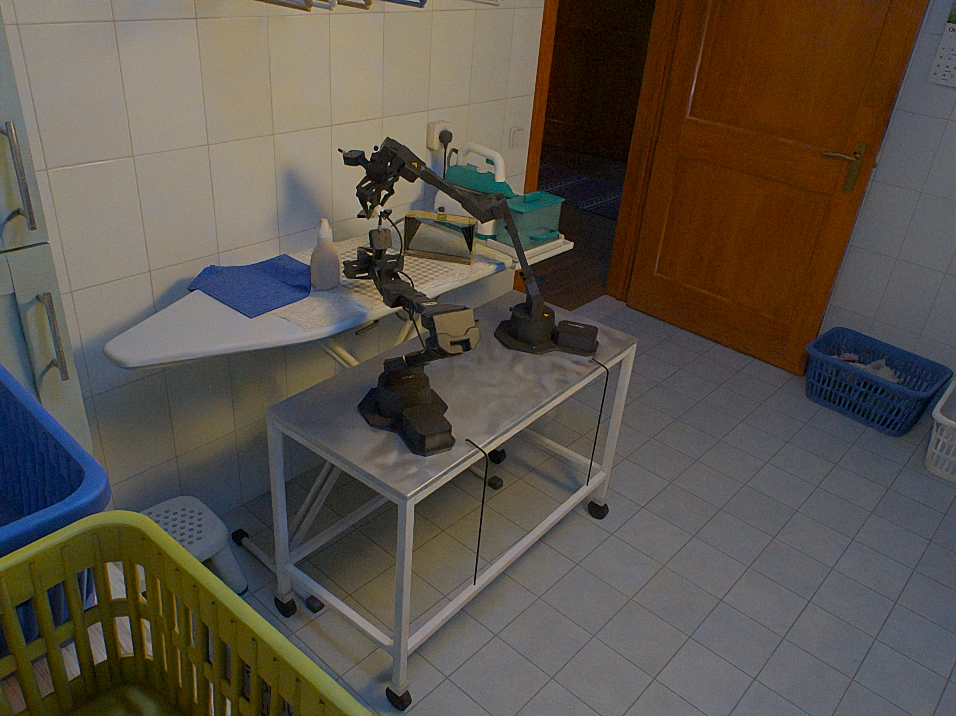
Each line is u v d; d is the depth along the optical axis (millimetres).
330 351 2197
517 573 2408
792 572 2505
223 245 2142
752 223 3552
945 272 3289
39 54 1625
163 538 428
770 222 3494
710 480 2896
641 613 2306
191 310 1836
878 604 2412
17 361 1341
